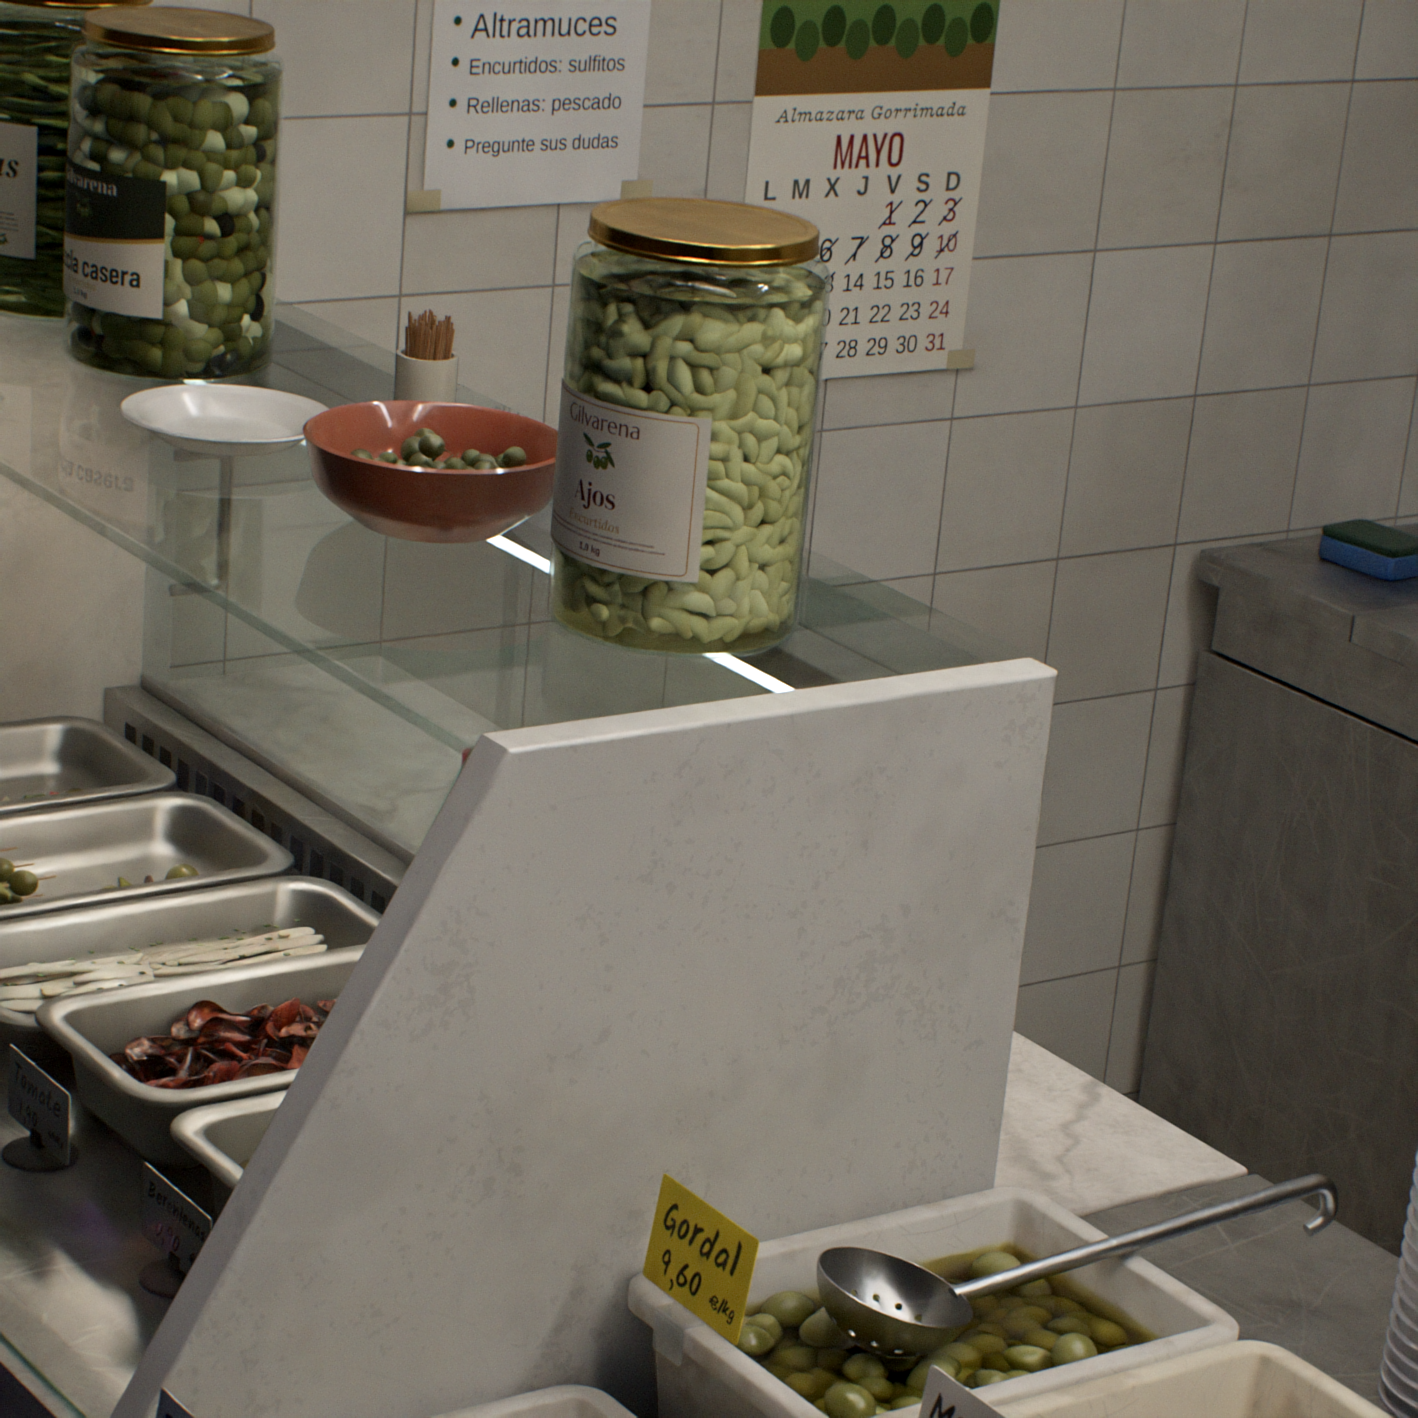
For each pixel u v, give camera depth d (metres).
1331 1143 3.813
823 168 3.417
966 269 3.550
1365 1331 2.276
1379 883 3.705
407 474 2.311
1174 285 3.708
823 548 3.573
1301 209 3.769
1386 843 3.690
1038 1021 3.953
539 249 3.280
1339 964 3.767
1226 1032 3.917
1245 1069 3.901
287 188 3.122
